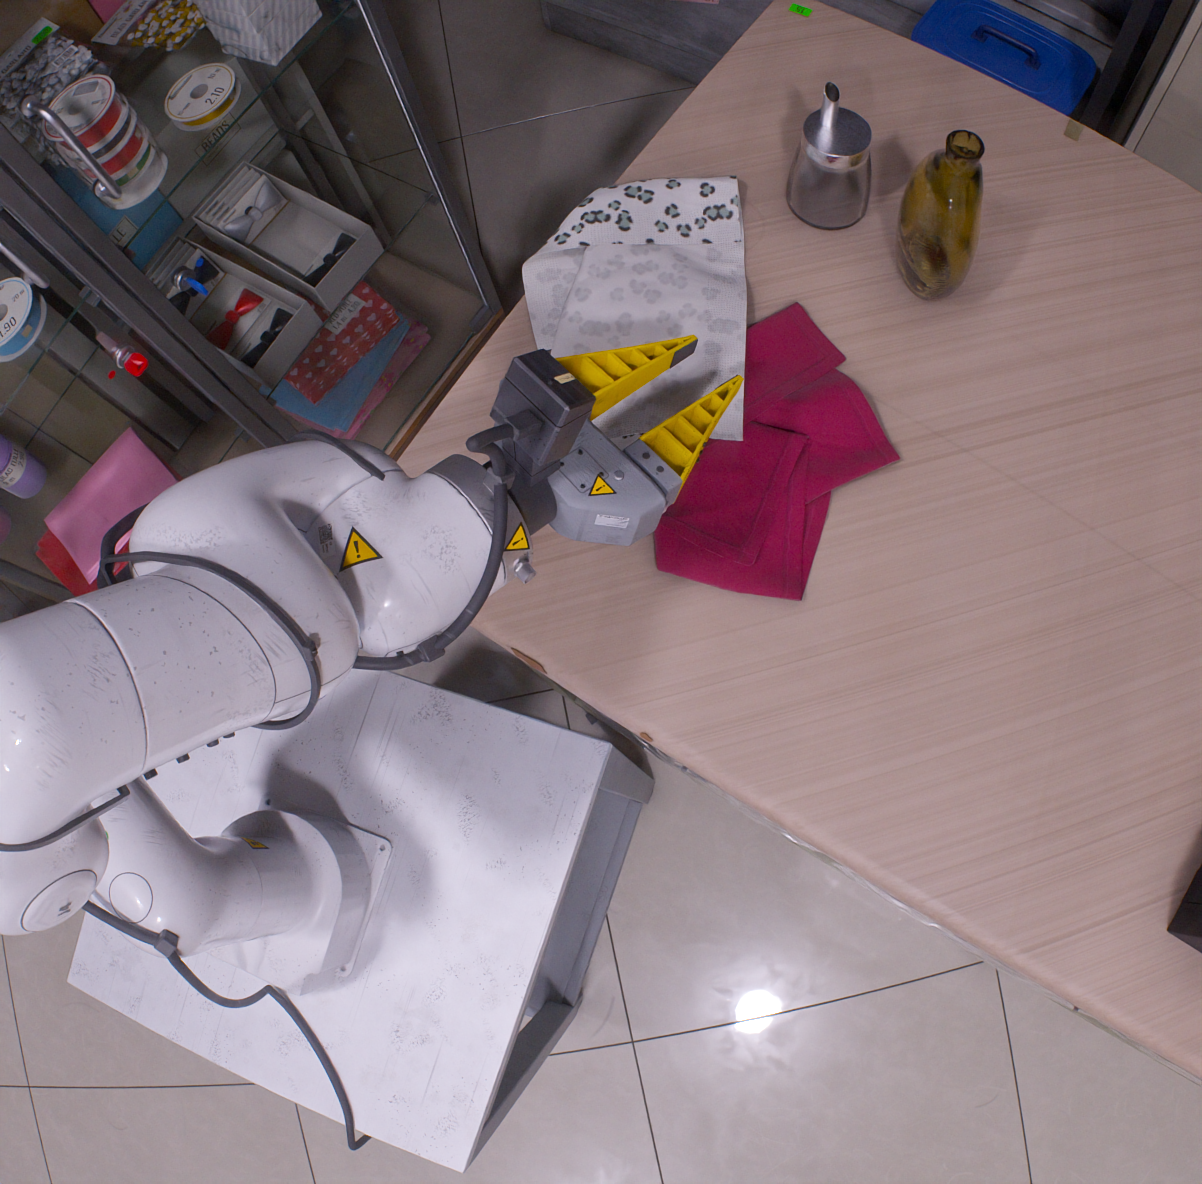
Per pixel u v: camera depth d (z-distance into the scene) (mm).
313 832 725
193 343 995
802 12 808
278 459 457
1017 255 720
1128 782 610
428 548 482
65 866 355
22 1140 1466
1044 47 1459
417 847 788
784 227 747
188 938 528
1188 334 687
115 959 788
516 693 1592
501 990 751
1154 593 641
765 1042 1406
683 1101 1395
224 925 561
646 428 681
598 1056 1428
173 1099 1469
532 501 526
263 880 625
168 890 524
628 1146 1384
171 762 830
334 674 428
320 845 722
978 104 763
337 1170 1414
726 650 667
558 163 1853
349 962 762
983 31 1456
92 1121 1468
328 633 417
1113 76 1236
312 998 763
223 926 560
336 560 477
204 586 379
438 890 777
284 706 412
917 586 663
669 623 676
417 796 799
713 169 768
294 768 816
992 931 598
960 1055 1362
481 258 1439
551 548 699
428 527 486
